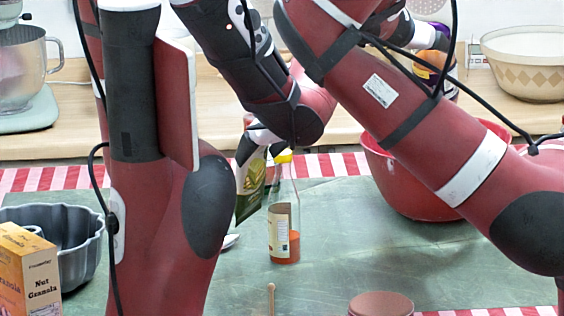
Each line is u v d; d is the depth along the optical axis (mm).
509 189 1800
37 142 3213
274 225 2536
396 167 2644
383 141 1819
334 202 2844
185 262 1953
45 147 3208
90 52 2088
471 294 2425
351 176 2981
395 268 2534
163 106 1894
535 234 1806
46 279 2168
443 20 3685
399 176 2652
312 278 2505
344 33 1787
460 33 3699
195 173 1977
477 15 3687
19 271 2146
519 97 3369
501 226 1813
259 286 2480
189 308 1980
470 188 1803
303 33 1793
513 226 1808
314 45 1791
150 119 1910
